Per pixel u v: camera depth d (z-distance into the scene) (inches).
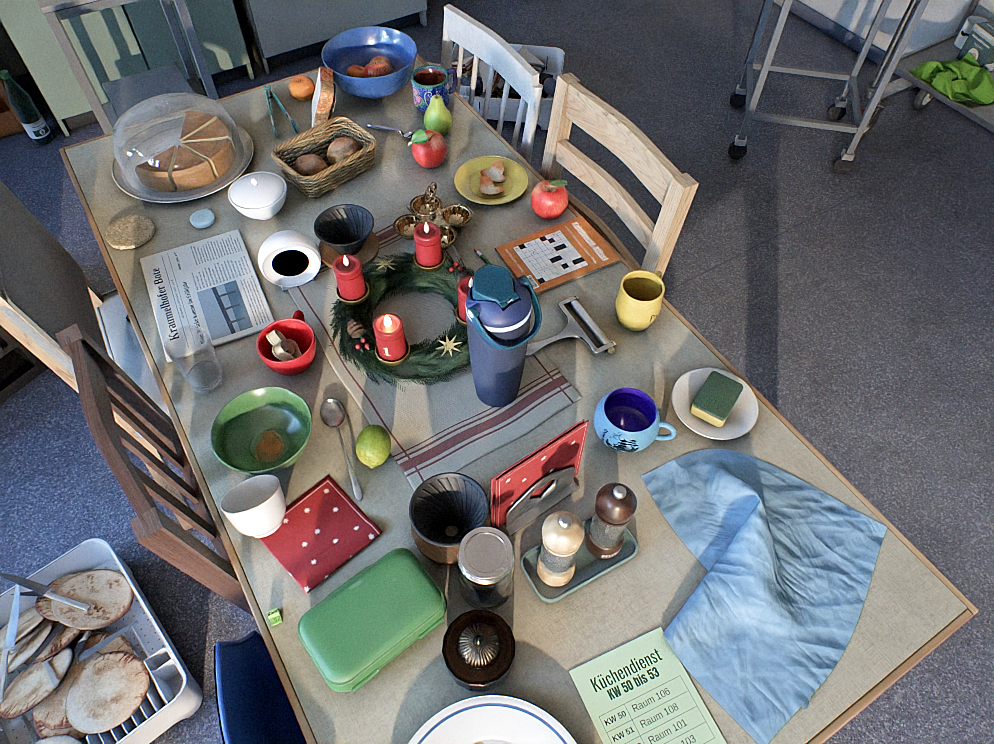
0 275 46.03
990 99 99.65
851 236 100.66
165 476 47.23
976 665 66.75
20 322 46.71
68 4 79.62
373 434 44.59
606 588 41.29
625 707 37.50
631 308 50.21
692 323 90.93
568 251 57.05
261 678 41.58
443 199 60.96
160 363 50.44
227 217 59.36
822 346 88.95
